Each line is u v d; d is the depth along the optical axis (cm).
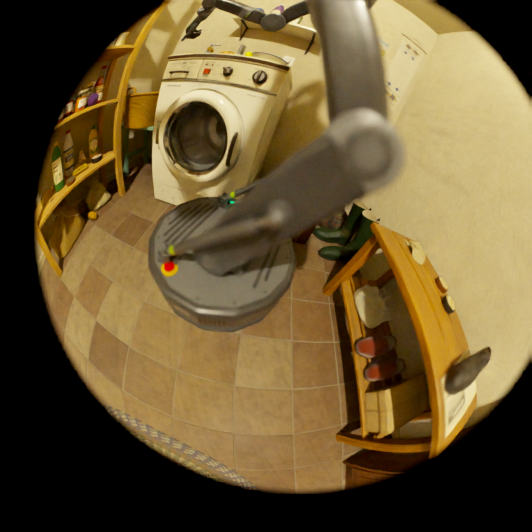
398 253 47.3
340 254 98.8
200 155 87.6
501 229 26.6
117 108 27.1
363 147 16.2
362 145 16.1
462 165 46.7
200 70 35.6
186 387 25.6
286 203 22.4
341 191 20.1
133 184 72.5
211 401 25.8
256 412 28.3
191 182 69.9
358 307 59.9
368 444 13.0
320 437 23.4
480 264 33.7
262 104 50.5
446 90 47.2
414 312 30.2
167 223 42.5
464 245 42.9
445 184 56.8
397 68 68.2
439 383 14.1
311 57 71.5
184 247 28.3
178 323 41.2
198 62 32.5
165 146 52.2
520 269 15.0
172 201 76.1
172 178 67.0
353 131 15.5
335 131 16.0
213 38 48.9
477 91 24.4
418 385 28.2
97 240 36.6
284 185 20.9
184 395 22.8
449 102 47.9
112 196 56.3
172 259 35.0
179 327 40.4
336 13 7.2
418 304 31.7
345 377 47.9
